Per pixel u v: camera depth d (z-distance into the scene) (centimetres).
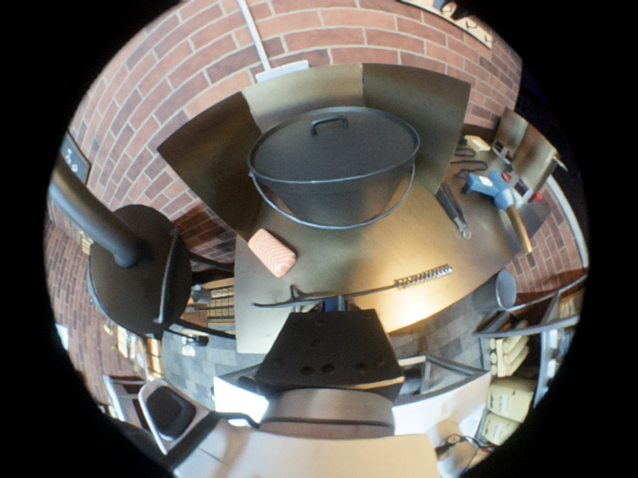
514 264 51.4
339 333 8.2
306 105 34.8
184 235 78.9
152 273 32.2
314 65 27.0
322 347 7.1
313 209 24.1
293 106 34.4
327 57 24.7
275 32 14.6
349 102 35.1
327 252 31.9
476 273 21.8
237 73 23.9
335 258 31.0
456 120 15.6
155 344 24.9
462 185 32.6
